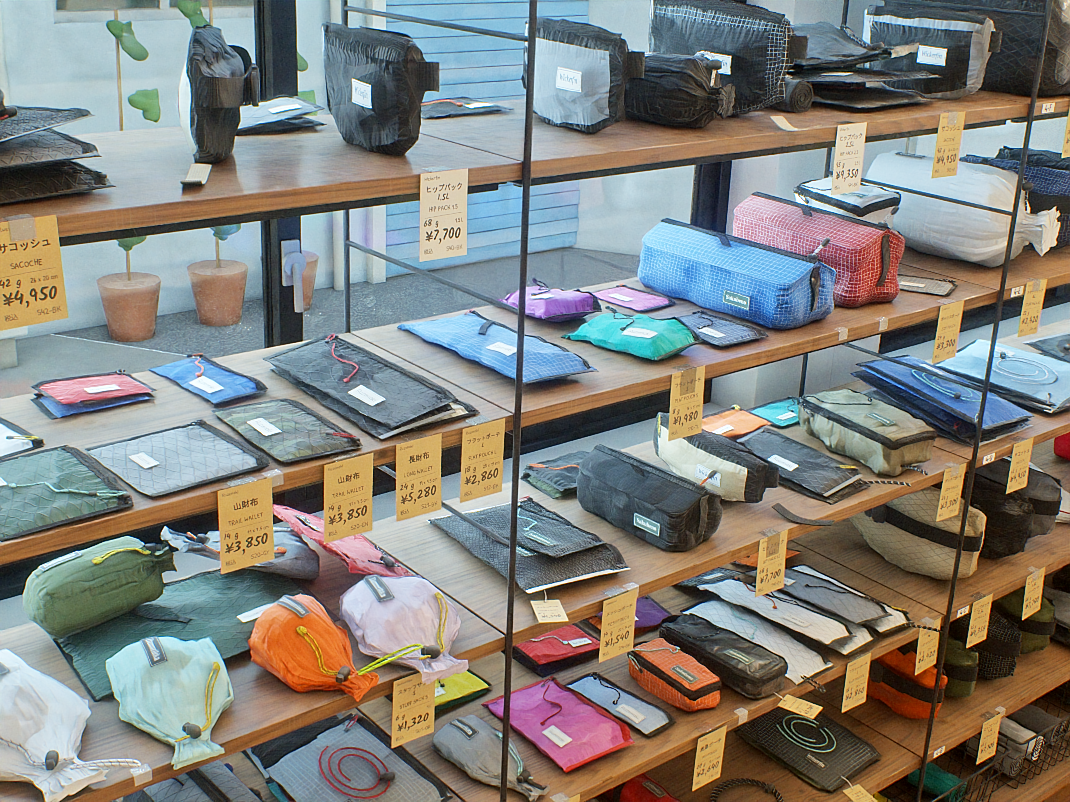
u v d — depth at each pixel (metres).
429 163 1.327
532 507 1.827
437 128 1.517
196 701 1.357
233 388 1.459
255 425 1.364
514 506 1.477
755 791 2.165
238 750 1.347
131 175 1.222
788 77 1.736
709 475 1.722
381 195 1.259
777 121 1.602
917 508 2.257
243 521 1.265
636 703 1.879
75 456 1.277
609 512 1.818
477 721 1.785
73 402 1.390
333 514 1.328
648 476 1.788
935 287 1.963
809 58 1.799
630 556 1.736
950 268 2.094
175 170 1.250
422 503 1.398
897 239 1.865
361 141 1.377
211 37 1.306
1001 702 2.433
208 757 1.302
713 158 1.556
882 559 2.349
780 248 1.947
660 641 1.967
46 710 1.316
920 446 2.014
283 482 1.285
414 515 1.396
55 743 1.289
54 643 1.490
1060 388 2.327
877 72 1.810
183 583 1.590
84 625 1.469
